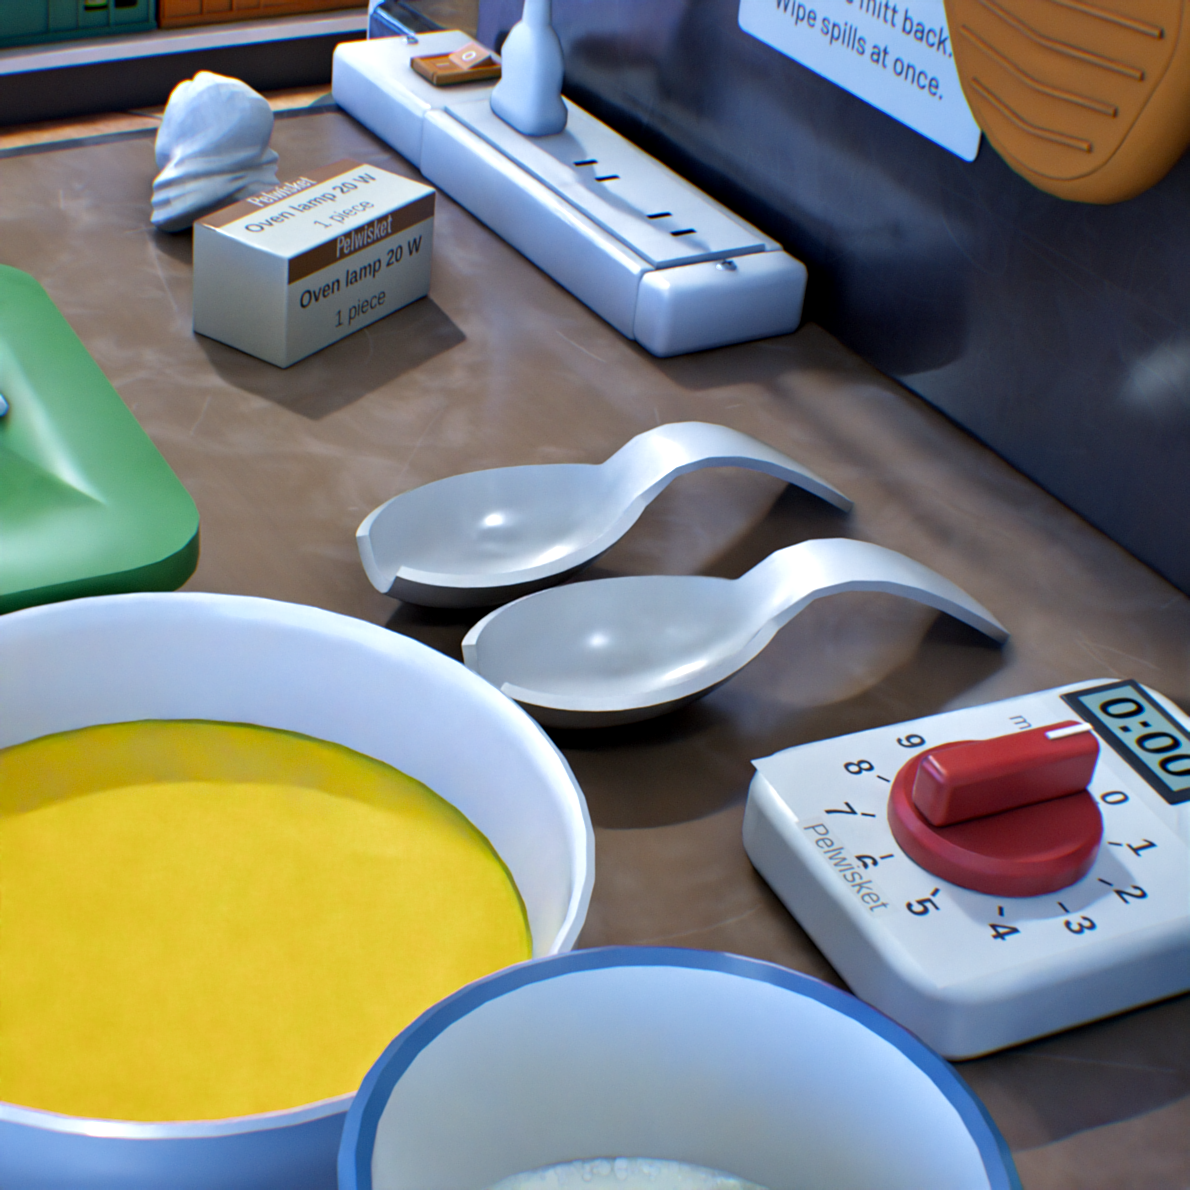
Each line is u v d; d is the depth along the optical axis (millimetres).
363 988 379
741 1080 304
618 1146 313
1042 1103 407
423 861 408
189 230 687
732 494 581
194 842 406
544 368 630
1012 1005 405
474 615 524
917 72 600
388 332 641
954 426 624
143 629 428
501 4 782
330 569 535
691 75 693
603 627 505
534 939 391
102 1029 365
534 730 401
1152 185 496
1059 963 408
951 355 616
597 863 454
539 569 508
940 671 522
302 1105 355
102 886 394
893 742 459
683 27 690
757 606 505
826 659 522
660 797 473
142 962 379
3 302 514
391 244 636
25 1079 354
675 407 618
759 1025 298
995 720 469
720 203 683
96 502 444
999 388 602
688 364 640
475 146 703
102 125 2926
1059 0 490
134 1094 353
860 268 642
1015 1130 401
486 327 649
